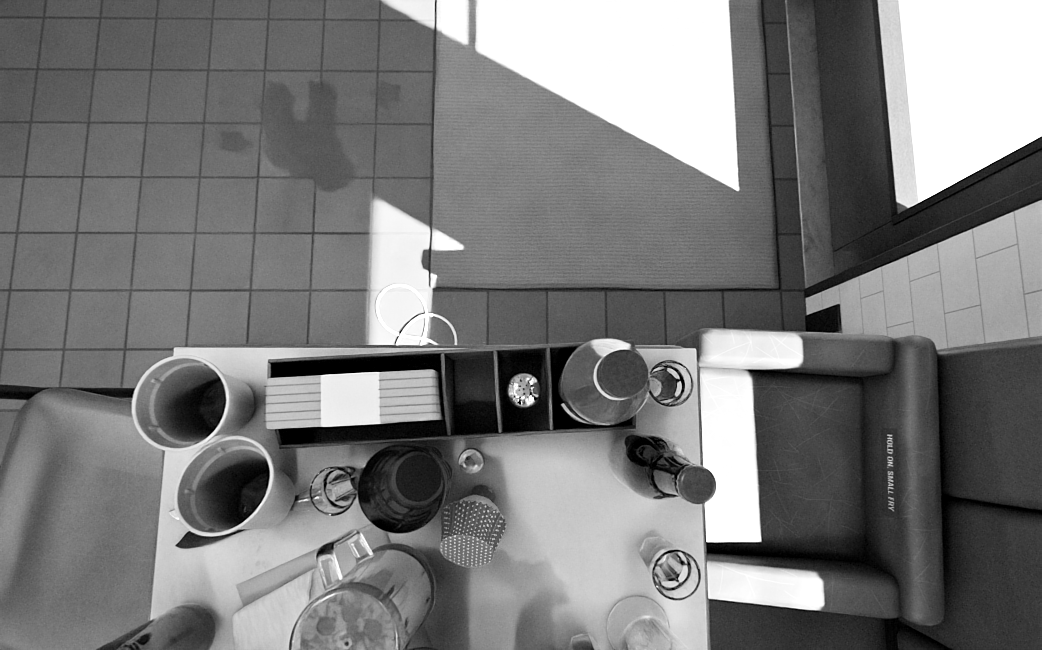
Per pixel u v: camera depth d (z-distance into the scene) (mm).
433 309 1393
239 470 578
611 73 1476
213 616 585
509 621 589
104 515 846
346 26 1491
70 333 1371
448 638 585
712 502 793
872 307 1138
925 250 986
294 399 527
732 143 1455
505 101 1461
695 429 618
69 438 862
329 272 1401
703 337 792
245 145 1443
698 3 1507
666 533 603
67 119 1445
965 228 892
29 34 1475
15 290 1383
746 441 804
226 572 591
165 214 1415
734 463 800
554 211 1423
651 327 1395
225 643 582
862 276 1171
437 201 1422
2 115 1444
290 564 593
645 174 1440
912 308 1020
